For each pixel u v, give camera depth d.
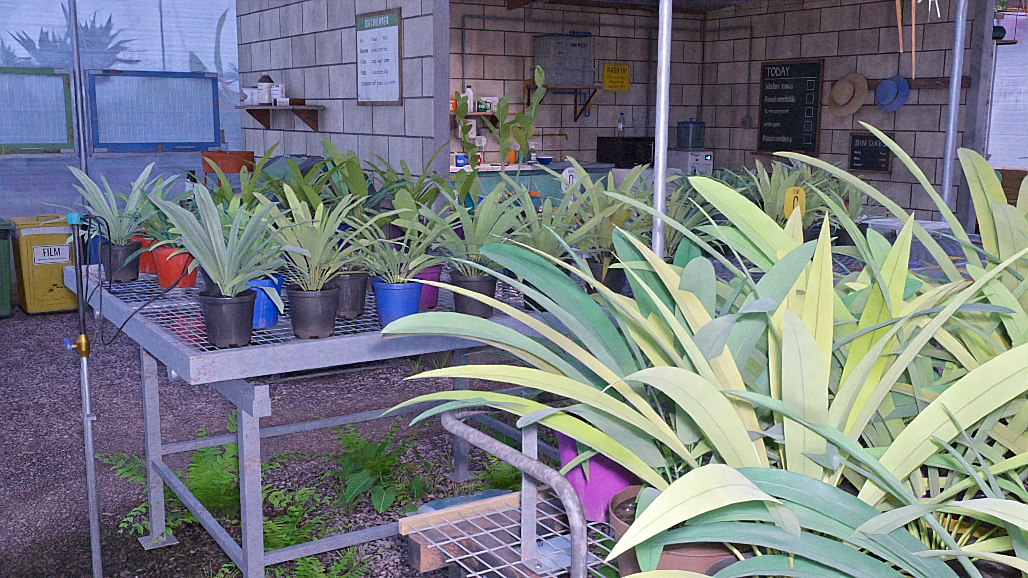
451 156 8.392
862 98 8.254
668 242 3.251
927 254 3.956
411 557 1.340
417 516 1.376
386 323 2.529
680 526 1.008
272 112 7.049
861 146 8.381
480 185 4.173
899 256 0.979
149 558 3.107
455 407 0.959
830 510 0.741
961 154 1.517
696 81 9.837
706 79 9.827
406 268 2.560
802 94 8.844
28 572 3.004
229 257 2.320
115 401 4.761
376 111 5.670
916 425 0.758
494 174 8.216
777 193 3.564
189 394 4.897
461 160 8.116
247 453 2.329
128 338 6.065
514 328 2.625
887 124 8.169
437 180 3.941
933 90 7.802
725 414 0.748
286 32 6.697
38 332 6.225
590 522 1.463
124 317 2.694
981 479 0.693
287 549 2.437
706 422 0.757
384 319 2.529
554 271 1.127
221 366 2.225
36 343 5.935
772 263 1.068
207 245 2.379
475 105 8.577
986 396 0.718
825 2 8.575
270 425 4.415
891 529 0.725
